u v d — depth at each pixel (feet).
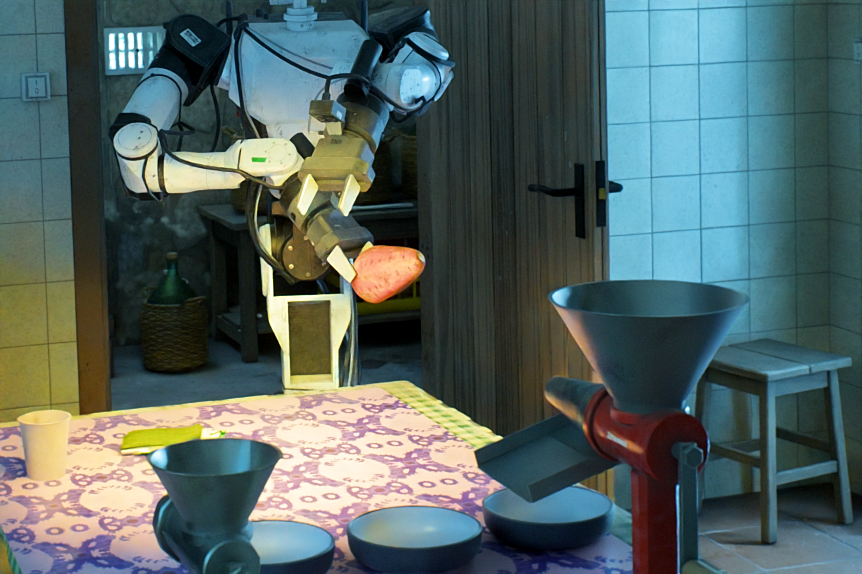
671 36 15.293
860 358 15.536
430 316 15.200
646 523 6.094
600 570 6.788
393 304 22.617
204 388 20.510
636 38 15.190
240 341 22.005
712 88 15.449
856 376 15.607
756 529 14.790
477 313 13.796
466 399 14.106
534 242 12.698
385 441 8.762
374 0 23.845
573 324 6.024
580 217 11.927
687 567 5.893
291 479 8.146
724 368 14.692
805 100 15.747
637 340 5.862
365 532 7.130
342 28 10.451
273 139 9.663
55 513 7.732
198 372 21.360
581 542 6.977
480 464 6.765
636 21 15.180
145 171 9.761
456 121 14.020
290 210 9.565
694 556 5.934
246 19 10.697
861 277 15.472
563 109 12.141
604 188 11.790
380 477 8.135
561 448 6.658
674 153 15.371
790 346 15.239
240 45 10.278
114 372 21.500
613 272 15.257
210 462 5.840
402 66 8.828
